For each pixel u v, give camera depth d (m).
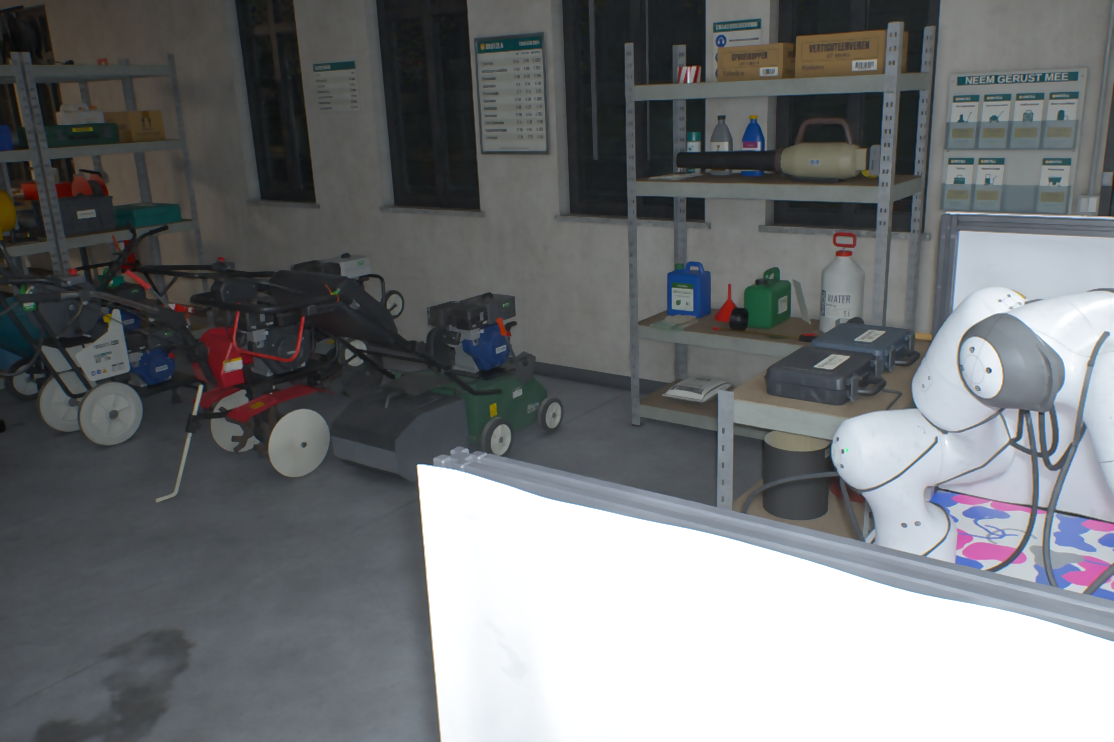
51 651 2.882
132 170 7.553
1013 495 1.911
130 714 2.563
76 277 3.691
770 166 3.964
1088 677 0.439
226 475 4.213
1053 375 0.939
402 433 3.854
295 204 6.453
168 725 2.510
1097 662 0.435
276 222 6.635
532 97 5.057
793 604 0.526
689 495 3.799
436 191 5.790
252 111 6.635
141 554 3.491
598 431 4.565
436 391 4.282
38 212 6.095
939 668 0.480
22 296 3.175
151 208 6.370
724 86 3.897
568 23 4.930
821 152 3.797
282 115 6.456
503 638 0.673
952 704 0.483
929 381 1.170
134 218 6.289
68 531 3.711
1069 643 0.442
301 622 2.984
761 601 0.540
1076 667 0.442
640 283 4.961
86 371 4.537
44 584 3.298
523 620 0.653
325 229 6.344
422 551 3.422
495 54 5.129
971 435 1.197
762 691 0.556
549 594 0.627
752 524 0.563
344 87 5.886
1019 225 1.746
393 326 3.712
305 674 2.710
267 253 6.787
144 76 6.554
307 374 4.376
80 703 2.620
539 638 0.644
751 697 0.562
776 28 4.269
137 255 7.836
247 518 3.760
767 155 3.962
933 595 0.487
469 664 0.707
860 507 2.575
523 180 5.245
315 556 3.418
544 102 5.019
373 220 6.044
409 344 3.739
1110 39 3.451
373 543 3.500
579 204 5.183
